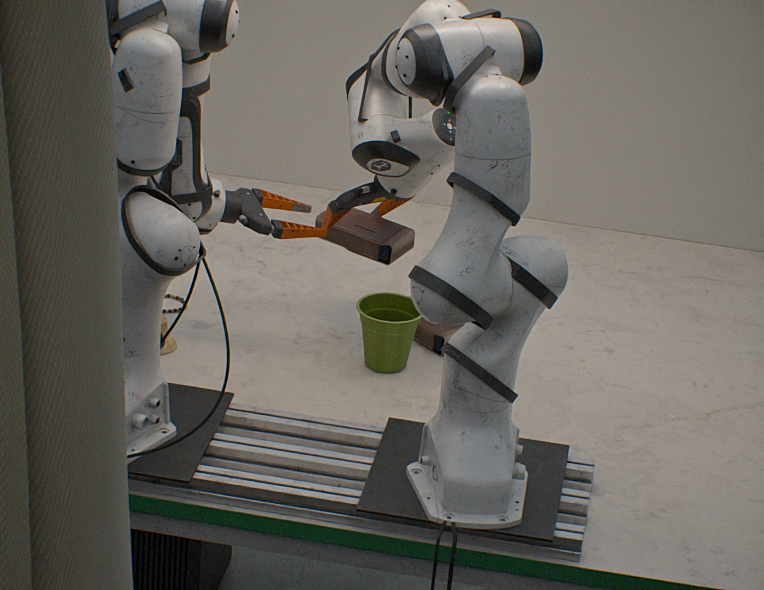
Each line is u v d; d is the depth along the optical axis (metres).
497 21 2.926
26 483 1.858
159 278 2.973
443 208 4.183
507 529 2.974
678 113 4.027
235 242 3.941
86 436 1.907
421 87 2.885
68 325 1.852
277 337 3.584
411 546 3.018
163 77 2.908
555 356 3.607
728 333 3.753
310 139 4.187
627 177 4.101
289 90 4.150
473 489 2.971
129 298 3.014
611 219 4.145
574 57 4.017
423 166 3.306
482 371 2.965
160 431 3.137
